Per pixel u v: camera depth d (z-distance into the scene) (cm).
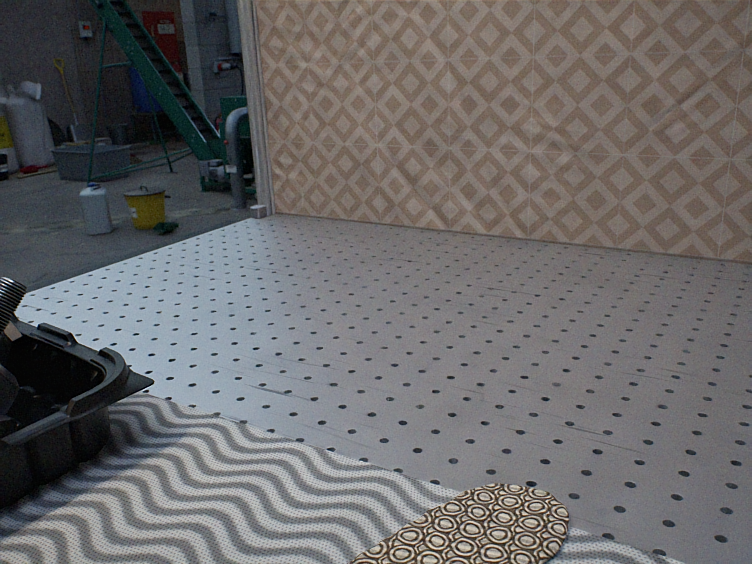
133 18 622.1
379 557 34.2
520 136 85.0
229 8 811.2
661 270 75.2
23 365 54.2
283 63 100.1
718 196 75.4
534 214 87.1
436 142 91.2
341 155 99.7
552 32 79.3
